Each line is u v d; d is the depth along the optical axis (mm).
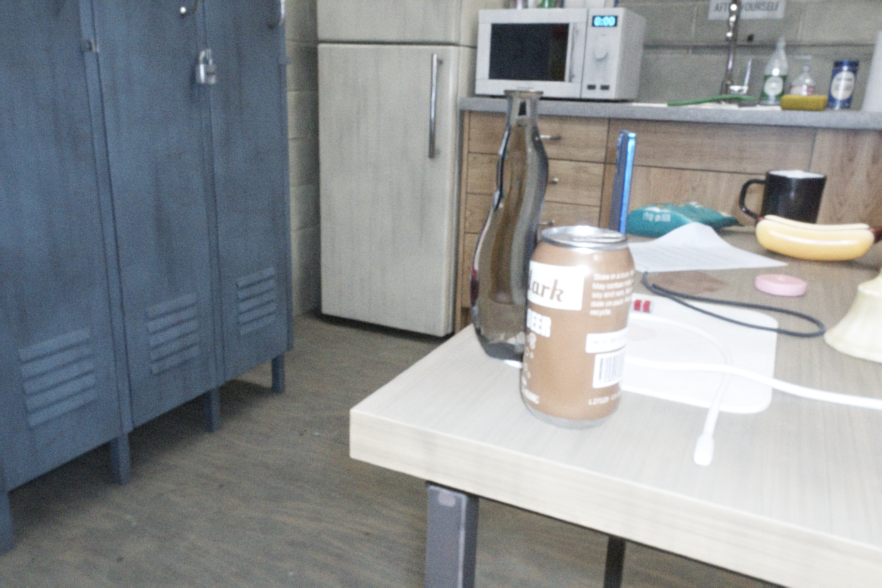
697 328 635
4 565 1450
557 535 1596
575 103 2289
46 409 1470
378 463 476
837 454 442
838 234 918
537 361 453
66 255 1457
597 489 411
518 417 473
